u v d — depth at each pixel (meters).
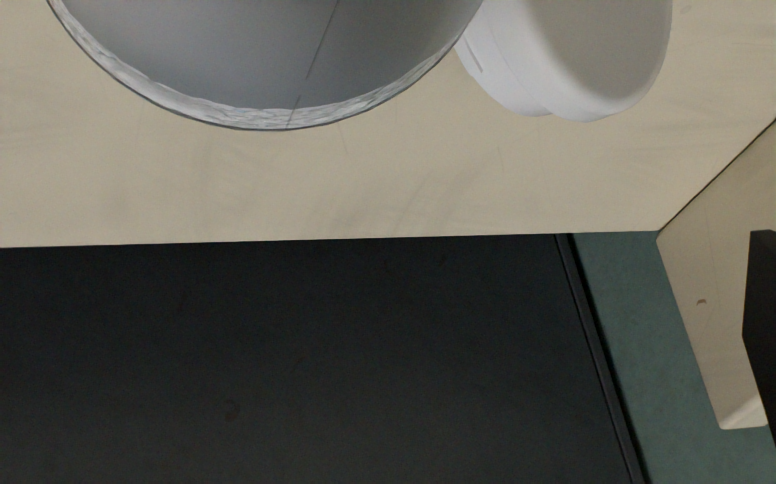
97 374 0.385
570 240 0.463
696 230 0.386
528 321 0.440
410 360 0.420
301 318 0.413
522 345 0.436
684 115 0.351
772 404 0.127
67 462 0.371
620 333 0.443
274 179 0.333
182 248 0.410
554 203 0.373
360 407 0.407
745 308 0.133
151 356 0.392
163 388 0.389
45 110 0.291
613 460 0.429
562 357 0.439
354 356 0.414
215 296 0.407
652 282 0.430
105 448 0.376
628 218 0.390
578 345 0.443
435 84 0.315
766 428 0.391
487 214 0.370
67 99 0.289
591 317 0.449
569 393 0.434
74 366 0.383
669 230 0.395
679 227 0.392
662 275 0.426
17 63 0.276
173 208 0.333
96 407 0.380
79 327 0.389
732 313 0.375
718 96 0.347
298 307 0.415
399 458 0.405
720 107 0.351
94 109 0.294
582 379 0.438
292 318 0.412
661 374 0.427
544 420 0.427
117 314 0.394
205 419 0.390
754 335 0.130
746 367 0.371
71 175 0.312
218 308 0.406
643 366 0.434
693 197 0.388
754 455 0.395
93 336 0.389
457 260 0.441
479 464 0.413
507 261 0.447
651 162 0.367
